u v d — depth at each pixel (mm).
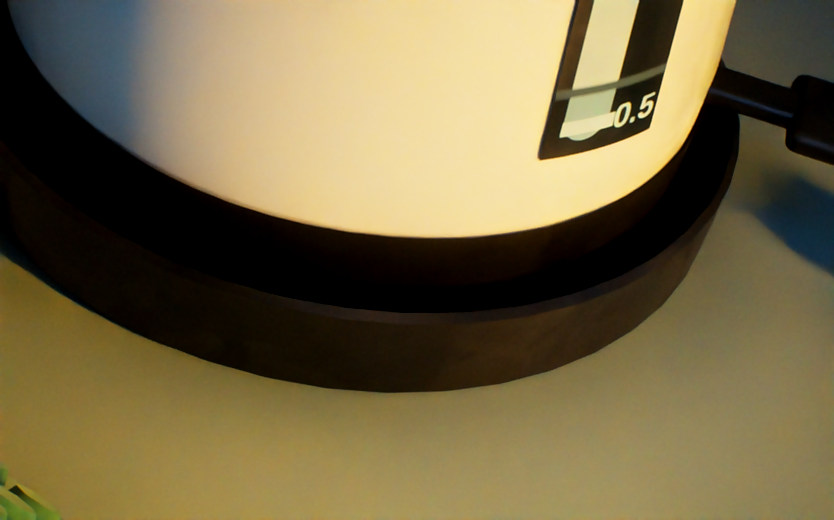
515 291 289
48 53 273
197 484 258
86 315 281
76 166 281
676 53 268
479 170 259
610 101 261
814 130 303
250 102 250
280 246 269
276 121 251
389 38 239
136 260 266
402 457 272
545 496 272
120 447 261
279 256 270
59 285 285
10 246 290
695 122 321
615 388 295
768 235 340
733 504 280
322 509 260
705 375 303
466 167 258
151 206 273
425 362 275
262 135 253
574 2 242
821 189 357
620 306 291
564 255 287
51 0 265
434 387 282
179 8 244
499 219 270
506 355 281
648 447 286
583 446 283
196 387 274
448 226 267
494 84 247
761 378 306
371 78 243
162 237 280
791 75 391
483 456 276
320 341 268
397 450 273
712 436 291
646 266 290
